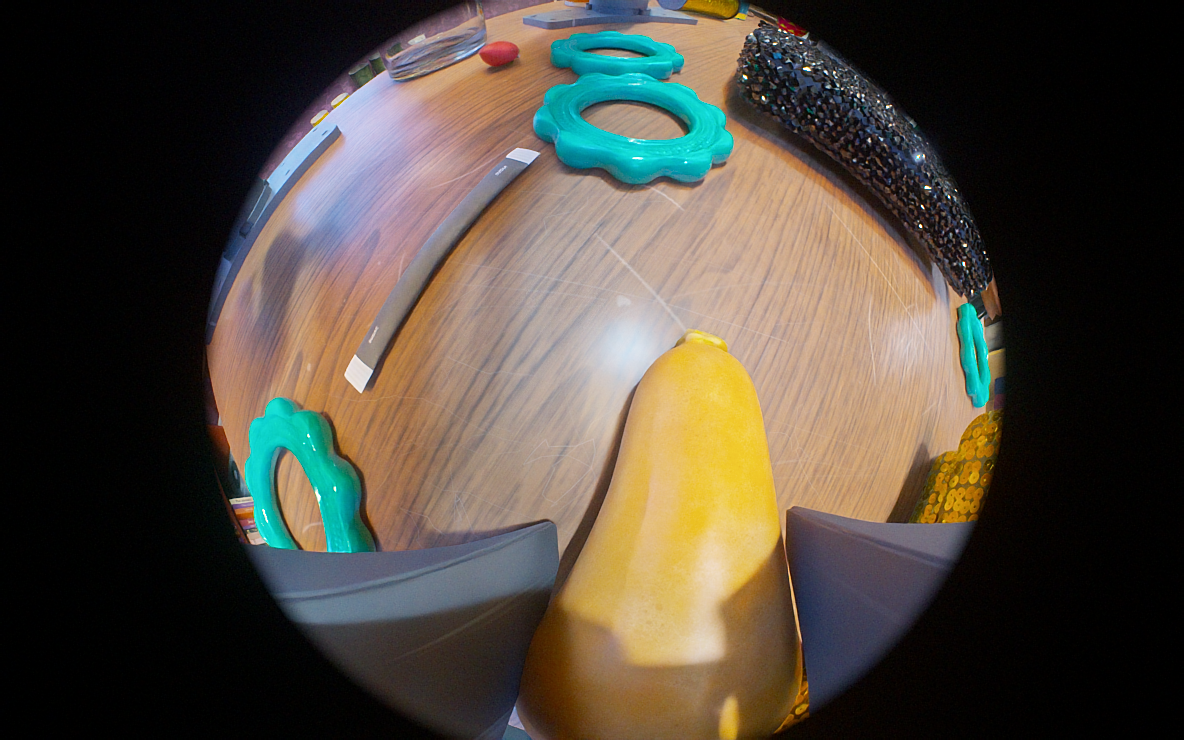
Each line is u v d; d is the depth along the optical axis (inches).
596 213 3.85
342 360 3.30
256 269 3.37
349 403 3.22
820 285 3.96
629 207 3.91
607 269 3.72
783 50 2.35
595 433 3.40
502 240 3.71
